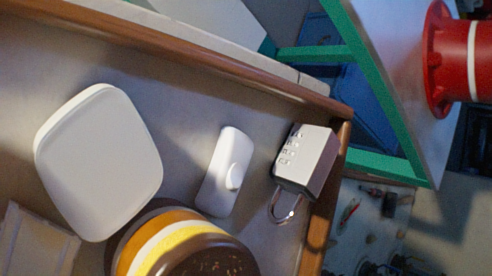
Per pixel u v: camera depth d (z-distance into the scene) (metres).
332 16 0.432
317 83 0.332
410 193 1.619
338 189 0.320
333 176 0.319
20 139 0.176
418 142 0.543
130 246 0.191
